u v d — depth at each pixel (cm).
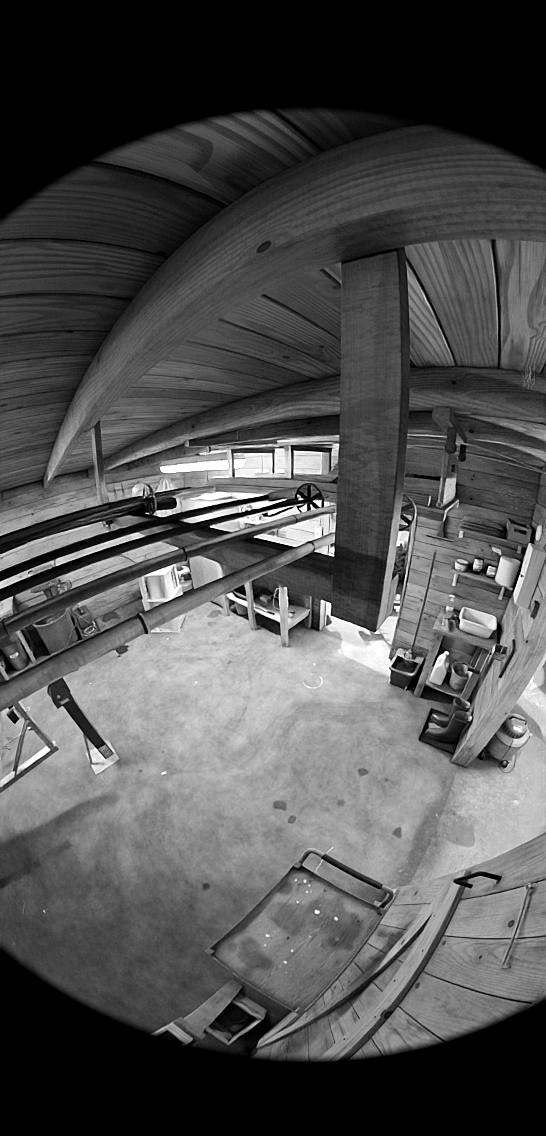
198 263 13.4
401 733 205.6
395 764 178.8
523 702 217.1
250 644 316.7
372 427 17.5
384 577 21.6
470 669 159.7
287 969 28.5
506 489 170.7
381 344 14.3
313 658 297.4
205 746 189.9
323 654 303.8
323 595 28.9
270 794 157.7
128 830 112.4
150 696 230.3
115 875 79.6
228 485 132.7
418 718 218.8
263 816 141.7
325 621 350.3
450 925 28.1
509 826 112.3
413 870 101.8
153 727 198.6
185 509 358.2
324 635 336.6
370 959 37.3
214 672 270.5
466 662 240.7
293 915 48.9
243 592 371.3
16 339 15.2
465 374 50.7
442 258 15.4
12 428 48.6
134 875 84.6
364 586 23.0
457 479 192.0
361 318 14.0
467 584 218.4
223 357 52.0
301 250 10.4
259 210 8.2
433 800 146.6
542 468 144.9
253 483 124.0
